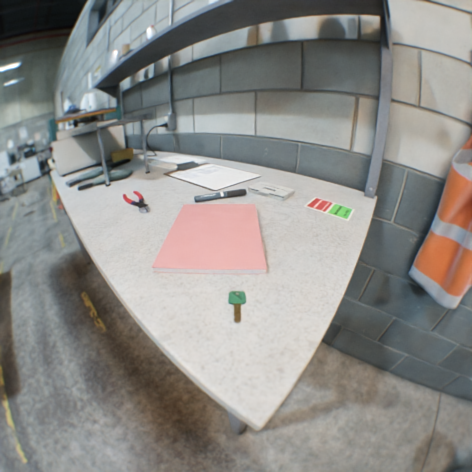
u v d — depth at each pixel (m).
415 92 0.391
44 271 1.462
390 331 0.749
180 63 0.898
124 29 1.049
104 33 1.248
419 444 0.387
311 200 0.543
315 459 0.501
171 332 0.211
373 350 0.845
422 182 0.494
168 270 0.296
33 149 4.883
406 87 0.403
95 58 1.537
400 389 0.704
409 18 0.262
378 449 0.460
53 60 4.097
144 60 0.843
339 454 0.498
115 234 0.388
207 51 0.771
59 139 0.819
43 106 4.744
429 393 0.612
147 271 0.298
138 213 0.472
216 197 0.531
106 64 0.995
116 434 0.553
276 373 0.172
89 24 1.422
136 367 0.902
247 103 0.789
